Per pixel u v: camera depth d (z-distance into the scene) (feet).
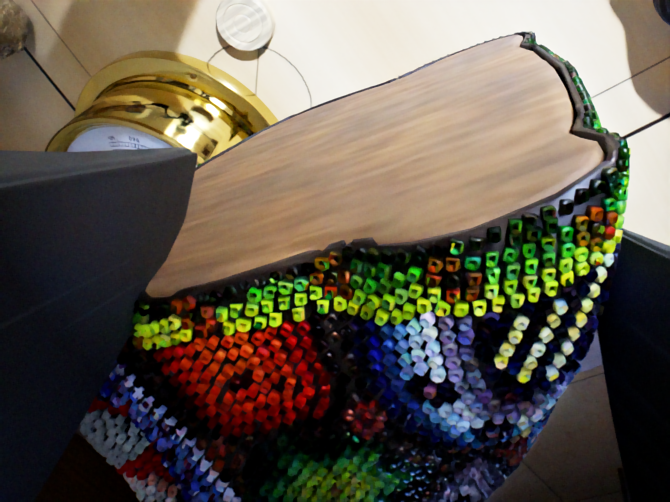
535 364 0.191
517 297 0.183
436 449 0.216
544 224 0.184
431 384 0.195
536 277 0.184
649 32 0.836
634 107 0.884
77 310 0.169
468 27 0.864
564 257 0.187
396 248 0.191
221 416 0.208
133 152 0.217
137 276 0.212
